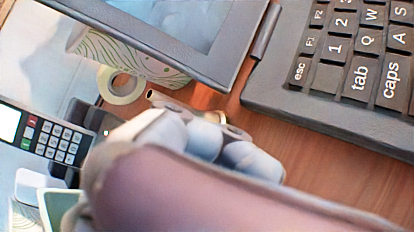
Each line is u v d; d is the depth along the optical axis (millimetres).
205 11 141
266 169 55
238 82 194
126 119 297
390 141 89
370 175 105
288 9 159
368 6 113
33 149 232
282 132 153
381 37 104
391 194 93
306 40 140
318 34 135
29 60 316
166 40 135
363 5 116
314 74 130
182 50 139
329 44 127
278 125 157
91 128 272
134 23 127
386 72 98
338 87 117
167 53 136
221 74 151
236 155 60
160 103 66
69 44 199
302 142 141
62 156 254
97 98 381
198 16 140
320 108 122
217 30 146
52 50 336
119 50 184
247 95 159
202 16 141
